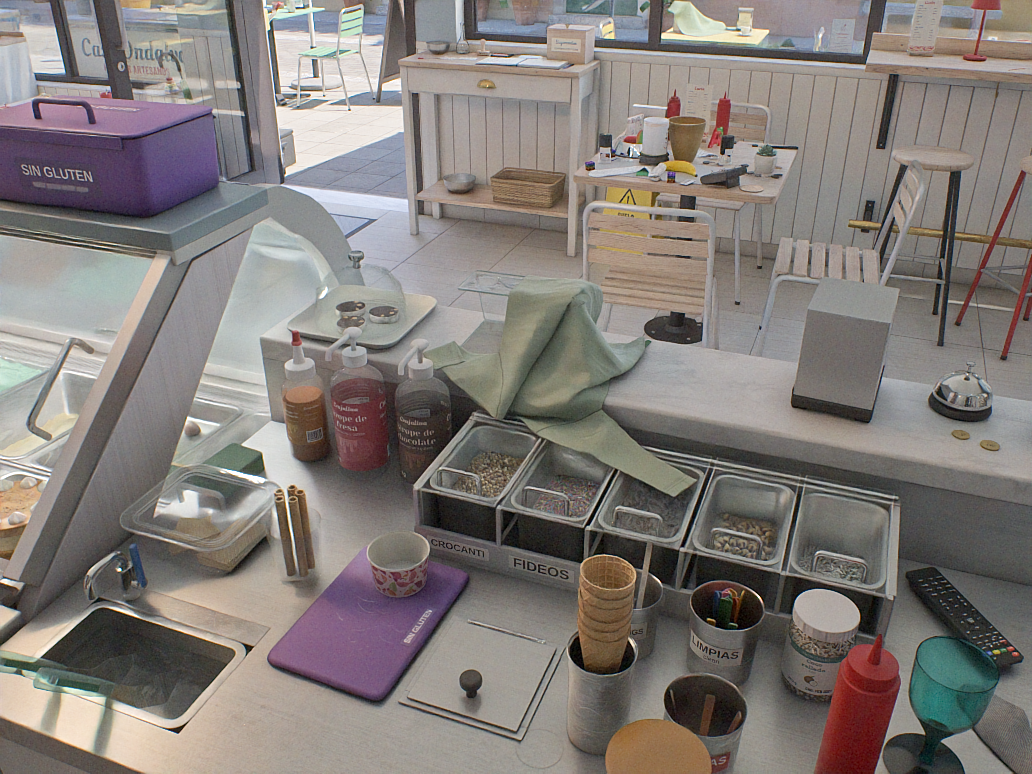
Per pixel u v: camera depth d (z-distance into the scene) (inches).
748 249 186.48
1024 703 40.17
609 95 182.38
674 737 32.45
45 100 51.65
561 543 46.43
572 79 170.09
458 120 196.57
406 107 184.90
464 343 57.33
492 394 52.88
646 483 49.75
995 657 41.56
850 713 33.31
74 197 52.63
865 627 44.05
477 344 57.25
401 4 296.95
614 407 51.03
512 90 175.13
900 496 47.35
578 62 175.82
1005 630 44.14
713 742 34.33
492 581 47.38
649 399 51.20
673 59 174.67
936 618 44.90
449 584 46.47
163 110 54.29
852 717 33.31
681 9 257.94
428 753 38.01
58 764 41.78
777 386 52.50
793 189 177.76
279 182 230.64
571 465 51.70
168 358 51.52
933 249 173.35
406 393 53.67
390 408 57.21
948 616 43.99
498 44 186.13
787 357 147.44
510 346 53.17
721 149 138.64
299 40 442.74
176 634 44.39
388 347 56.89
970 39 154.55
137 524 47.57
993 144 161.45
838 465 47.66
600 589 33.94
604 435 50.21
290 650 42.46
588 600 34.60
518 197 187.05
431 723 39.37
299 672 41.51
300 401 55.19
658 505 48.18
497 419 52.89
